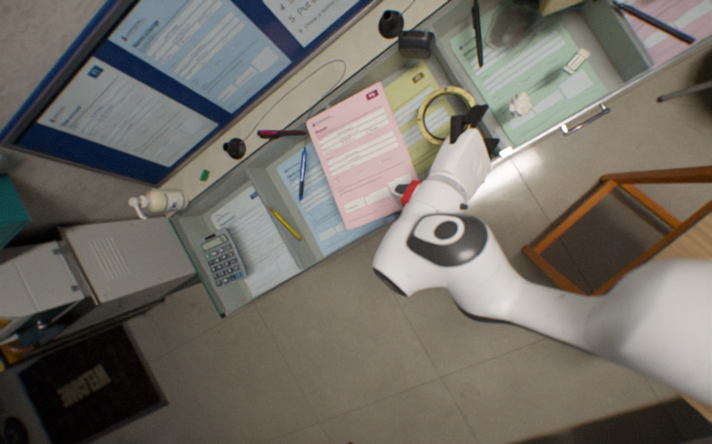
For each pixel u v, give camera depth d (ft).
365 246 5.657
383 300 5.667
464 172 1.760
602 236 4.568
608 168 4.457
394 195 1.913
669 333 0.787
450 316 5.343
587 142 4.497
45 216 3.433
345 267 5.816
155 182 3.213
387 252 1.576
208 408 7.201
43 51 1.895
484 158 1.873
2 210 2.458
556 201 4.692
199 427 7.349
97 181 3.346
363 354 5.900
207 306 6.884
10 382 9.444
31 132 2.293
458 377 5.416
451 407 5.510
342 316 5.943
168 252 4.720
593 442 4.900
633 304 0.873
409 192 1.762
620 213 4.473
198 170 3.121
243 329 6.663
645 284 0.872
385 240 1.642
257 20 2.213
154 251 4.535
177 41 2.132
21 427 9.412
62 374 8.633
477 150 1.809
